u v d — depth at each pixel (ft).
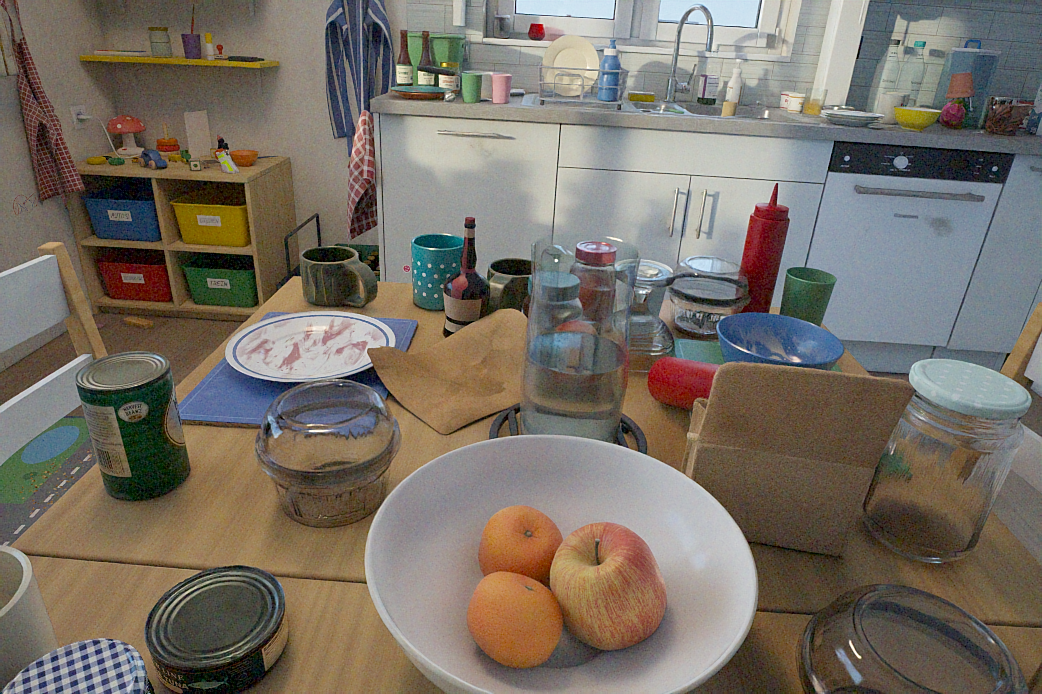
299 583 1.635
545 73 7.641
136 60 8.228
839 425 1.601
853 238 7.531
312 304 3.241
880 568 1.780
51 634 1.267
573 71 7.657
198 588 1.474
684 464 2.082
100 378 1.781
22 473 5.764
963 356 8.323
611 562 1.368
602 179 7.383
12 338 2.749
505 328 2.717
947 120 7.425
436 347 2.786
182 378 7.475
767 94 8.671
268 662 1.384
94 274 8.807
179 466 1.932
